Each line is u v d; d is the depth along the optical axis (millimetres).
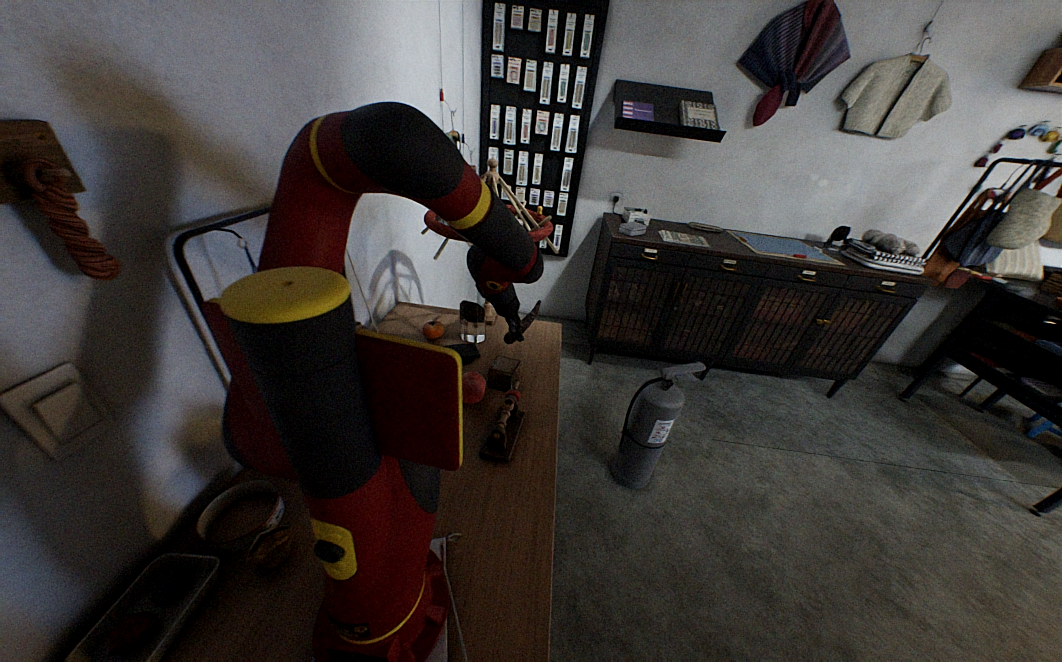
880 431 2409
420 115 410
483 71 2293
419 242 1626
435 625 561
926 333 3043
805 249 2351
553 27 2078
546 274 3026
